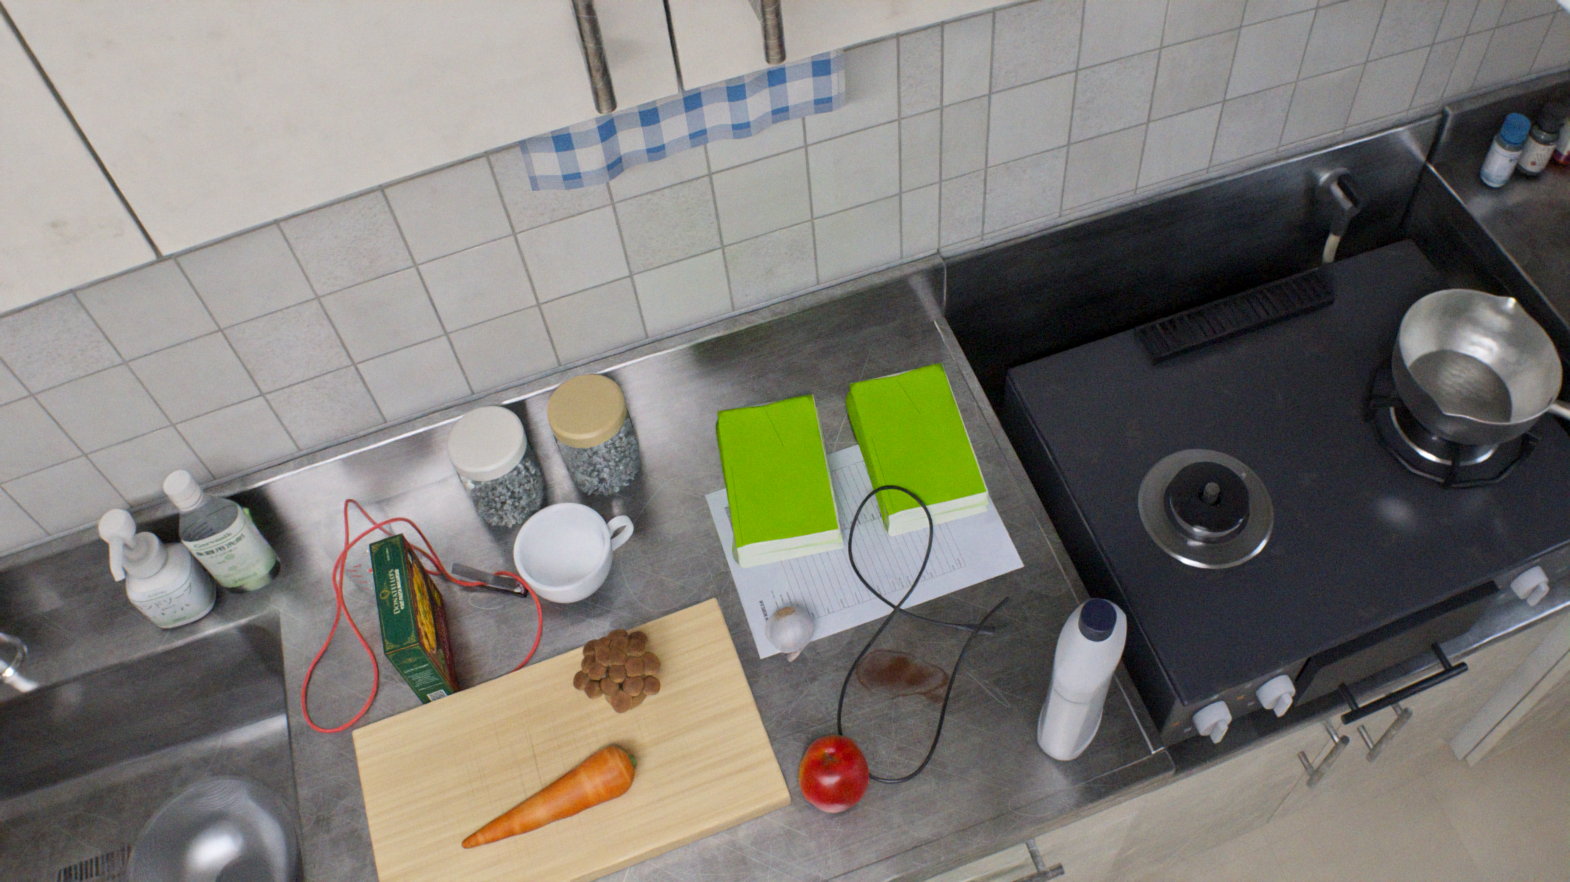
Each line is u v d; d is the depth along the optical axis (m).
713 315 1.399
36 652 1.330
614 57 0.672
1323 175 1.542
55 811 1.427
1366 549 1.326
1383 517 1.346
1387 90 1.476
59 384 1.152
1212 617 1.297
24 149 0.587
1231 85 1.380
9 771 1.392
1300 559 1.326
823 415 1.432
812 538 1.303
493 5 0.622
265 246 1.117
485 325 1.292
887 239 1.396
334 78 0.622
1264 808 1.780
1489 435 1.288
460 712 1.228
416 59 0.631
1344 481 1.377
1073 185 1.427
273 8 0.580
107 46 0.563
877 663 1.252
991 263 1.464
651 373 1.403
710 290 1.366
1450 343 1.416
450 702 1.235
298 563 1.373
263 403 1.268
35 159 0.593
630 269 1.303
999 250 1.450
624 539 1.326
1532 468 1.365
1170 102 1.370
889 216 1.369
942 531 1.332
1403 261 1.556
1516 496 1.346
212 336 1.175
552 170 1.050
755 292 1.393
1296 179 1.530
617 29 0.659
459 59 0.640
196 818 1.359
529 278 1.264
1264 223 1.581
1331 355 1.479
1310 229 1.626
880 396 1.388
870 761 1.194
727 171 1.241
